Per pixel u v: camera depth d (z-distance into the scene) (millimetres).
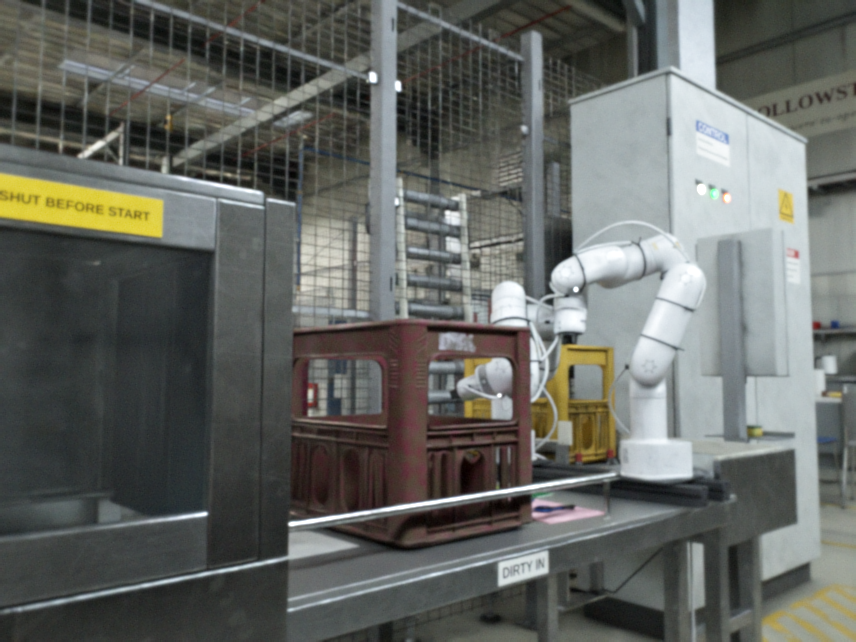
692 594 1761
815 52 8133
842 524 4539
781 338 2146
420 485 1133
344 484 1278
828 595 3067
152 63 11093
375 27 2375
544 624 1963
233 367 819
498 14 9565
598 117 2857
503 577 1137
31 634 673
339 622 933
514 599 3003
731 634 2121
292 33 10109
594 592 2170
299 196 7079
